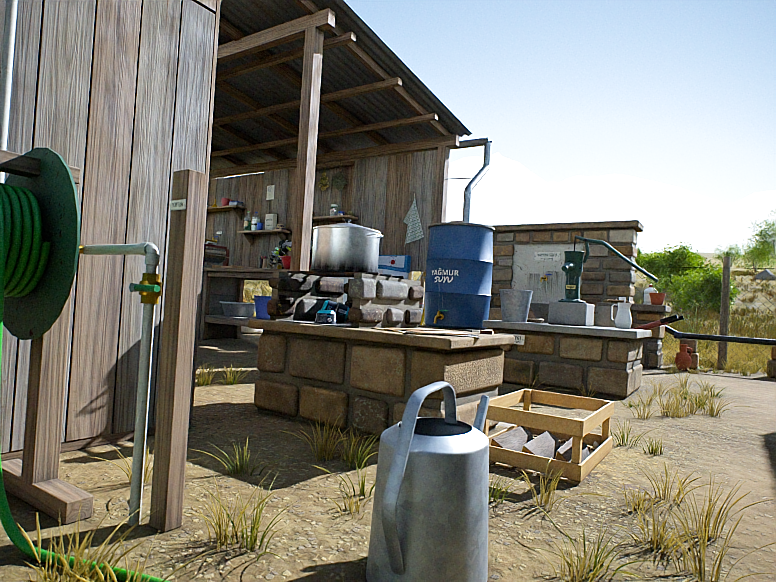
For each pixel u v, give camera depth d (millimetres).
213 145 6176
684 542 1237
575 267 3899
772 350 5406
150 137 1820
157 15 1824
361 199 5443
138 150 1786
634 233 6220
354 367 2056
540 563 1091
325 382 2160
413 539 900
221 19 3645
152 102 1821
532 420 1698
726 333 5966
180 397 1146
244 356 4487
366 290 2133
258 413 2333
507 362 3786
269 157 6343
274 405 2281
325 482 1499
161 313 1882
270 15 3575
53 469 1267
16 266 1119
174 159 1901
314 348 2183
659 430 2479
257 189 6332
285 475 1538
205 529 1155
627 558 1137
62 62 1576
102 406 1717
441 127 4866
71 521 1145
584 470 1643
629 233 6210
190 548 1066
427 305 4395
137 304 1804
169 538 1103
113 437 1755
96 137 1667
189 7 1928
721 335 5985
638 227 6184
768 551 1215
